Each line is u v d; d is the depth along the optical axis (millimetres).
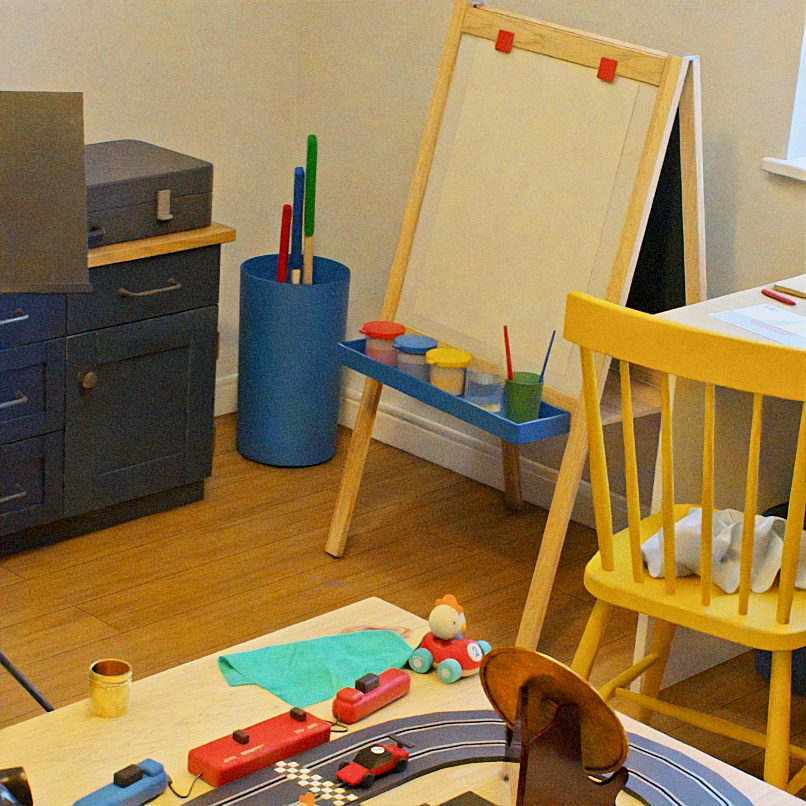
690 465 3986
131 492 4657
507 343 4075
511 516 4885
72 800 2538
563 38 4167
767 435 4144
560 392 4143
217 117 5097
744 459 4110
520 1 4716
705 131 4447
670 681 4148
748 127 4373
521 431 4042
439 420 5138
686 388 3906
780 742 3389
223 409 5363
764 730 4014
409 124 5016
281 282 4917
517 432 4038
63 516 4541
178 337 4625
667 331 3185
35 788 2558
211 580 4455
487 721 2773
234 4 5036
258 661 2887
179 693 2801
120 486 4629
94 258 4374
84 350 4451
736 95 4378
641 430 4718
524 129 4239
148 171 4502
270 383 4994
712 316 3853
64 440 4484
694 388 3924
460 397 4257
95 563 4495
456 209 4370
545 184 4194
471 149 4344
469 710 2795
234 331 5333
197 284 4620
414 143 5017
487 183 4309
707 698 4117
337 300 4968
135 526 4687
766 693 4155
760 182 4379
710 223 4483
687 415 3933
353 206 5196
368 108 5097
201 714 2753
